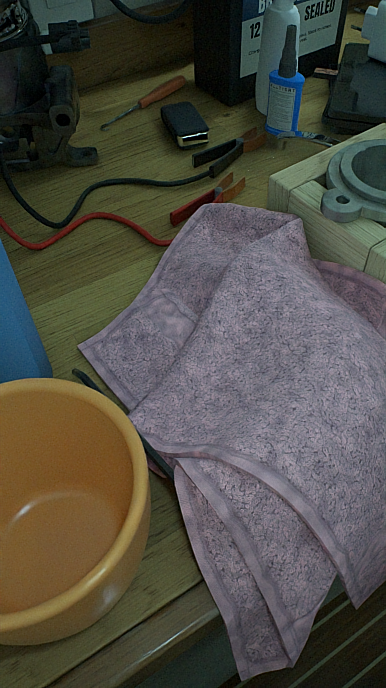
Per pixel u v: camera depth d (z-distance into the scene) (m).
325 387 0.315
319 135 0.555
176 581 0.308
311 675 1.044
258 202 0.527
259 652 0.332
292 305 0.363
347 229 0.403
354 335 0.344
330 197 0.411
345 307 0.394
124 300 0.449
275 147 0.585
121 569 0.230
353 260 0.411
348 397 0.313
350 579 0.326
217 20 0.585
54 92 0.482
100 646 0.289
